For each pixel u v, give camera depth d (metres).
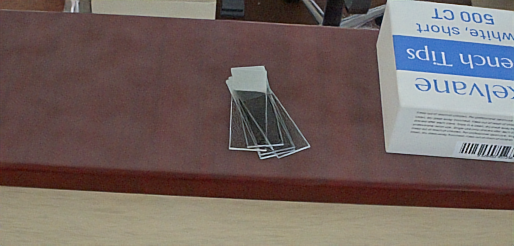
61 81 0.590
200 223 0.621
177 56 0.616
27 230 0.630
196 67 0.610
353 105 0.598
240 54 0.623
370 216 0.614
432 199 0.565
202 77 0.604
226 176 0.548
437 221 0.620
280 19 2.423
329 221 0.619
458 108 0.535
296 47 0.633
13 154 0.543
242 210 0.608
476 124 0.544
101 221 0.620
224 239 0.638
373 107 0.598
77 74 0.596
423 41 0.575
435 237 0.637
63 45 0.614
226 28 0.640
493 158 0.571
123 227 0.626
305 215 0.613
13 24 0.625
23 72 0.593
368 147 0.573
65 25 0.629
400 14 0.592
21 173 0.543
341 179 0.553
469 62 0.565
